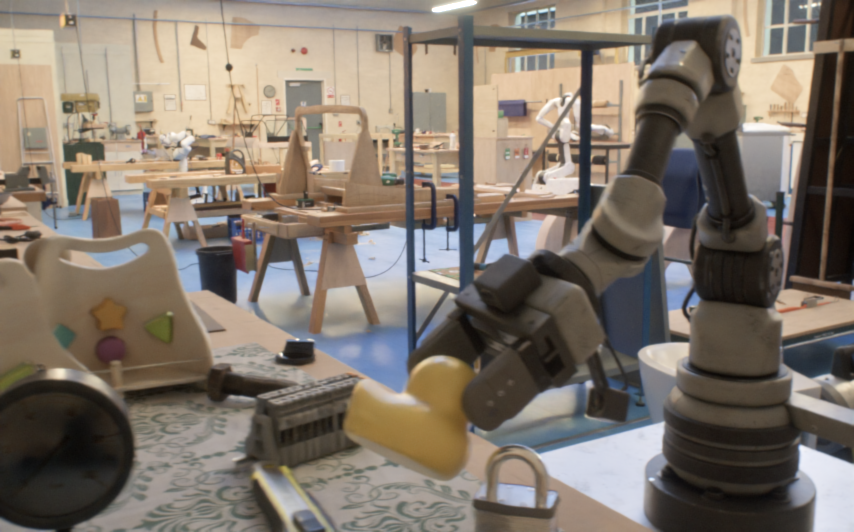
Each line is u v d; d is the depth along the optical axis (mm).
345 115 18839
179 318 923
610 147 10747
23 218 2437
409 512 632
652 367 2635
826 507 949
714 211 835
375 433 550
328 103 18586
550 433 3172
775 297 876
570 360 577
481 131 9500
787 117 13069
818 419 834
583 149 3617
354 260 4803
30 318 735
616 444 1139
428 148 9973
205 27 16966
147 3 16325
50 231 2138
